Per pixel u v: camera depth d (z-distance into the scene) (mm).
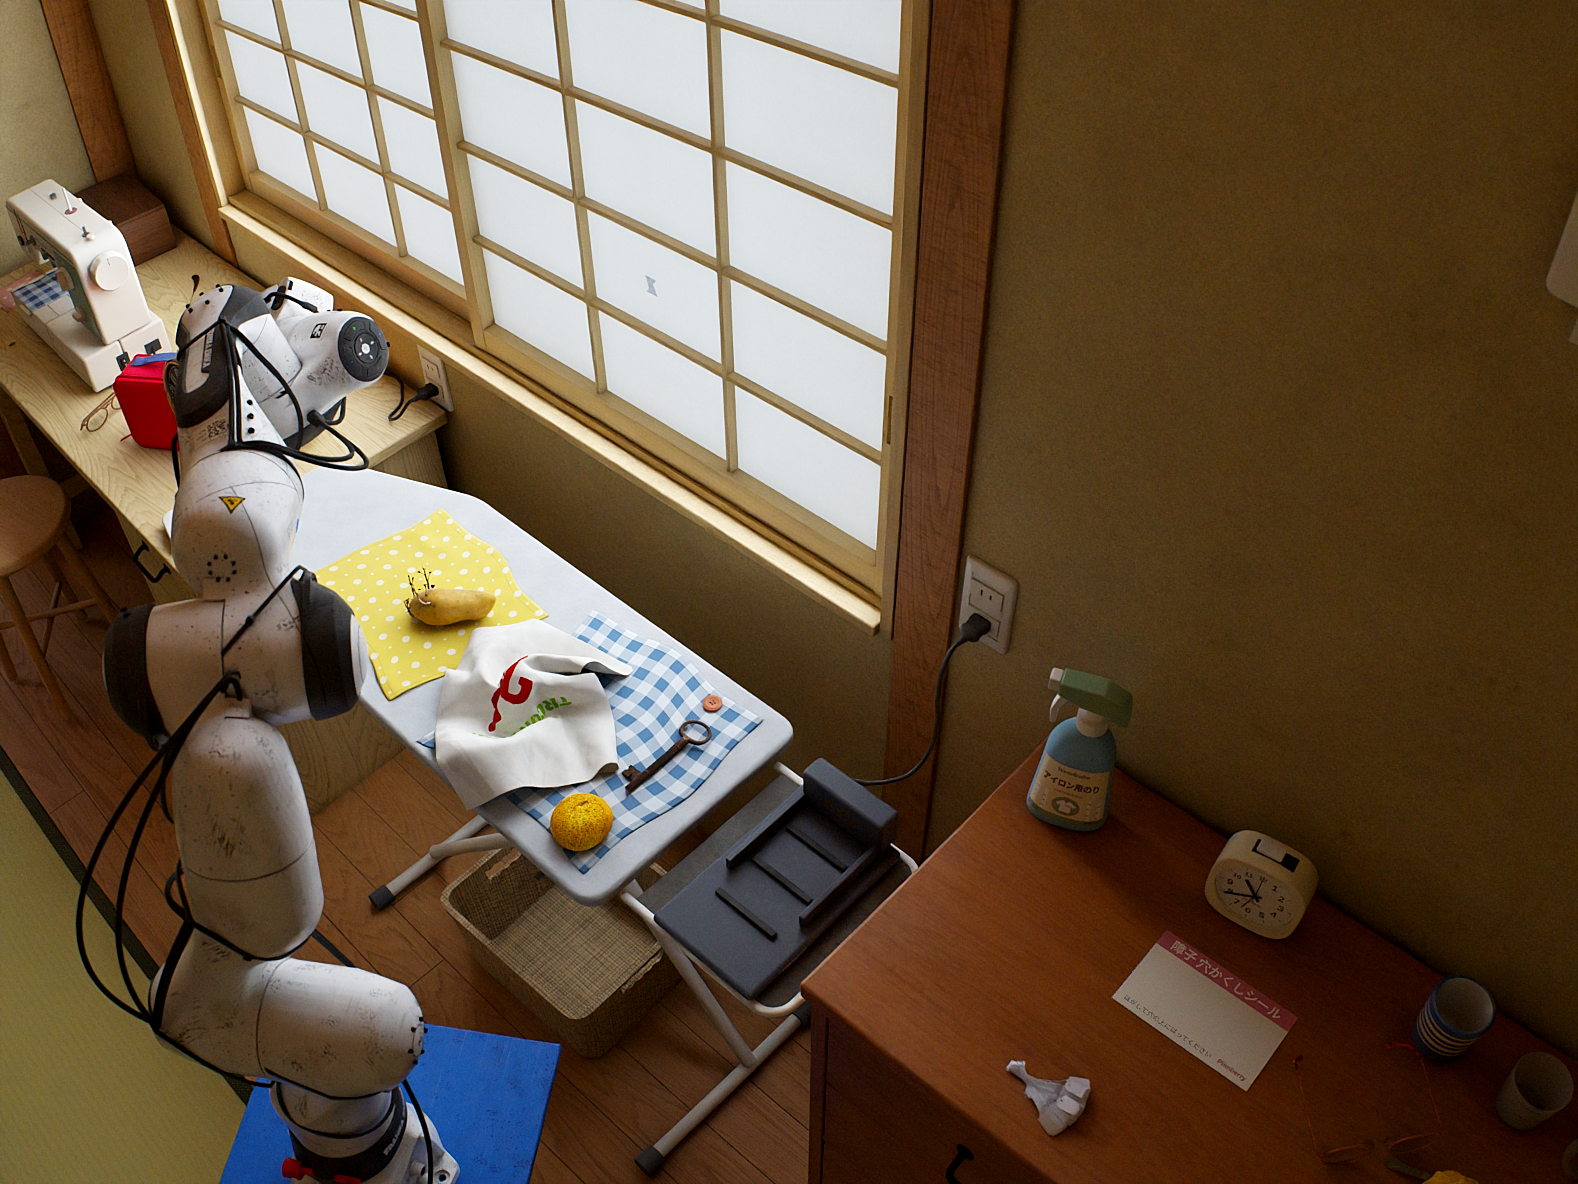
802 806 1597
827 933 1492
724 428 1807
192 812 971
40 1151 2022
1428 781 1206
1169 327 1151
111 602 2969
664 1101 2129
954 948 1353
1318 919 1360
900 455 1495
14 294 2462
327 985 1085
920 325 1361
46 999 2234
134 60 2512
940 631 1623
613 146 1638
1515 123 833
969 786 1780
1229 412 1154
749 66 1395
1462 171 882
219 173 2498
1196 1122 1206
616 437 1957
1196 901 1383
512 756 1575
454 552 1905
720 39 1400
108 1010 2225
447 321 2189
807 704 1967
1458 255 919
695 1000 2264
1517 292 900
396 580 1867
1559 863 1136
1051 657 1514
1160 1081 1238
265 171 2513
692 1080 2156
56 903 2384
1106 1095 1231
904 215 1290
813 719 1979
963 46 1127
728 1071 2168
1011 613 1515
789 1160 2054
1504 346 930
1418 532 1075
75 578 3029
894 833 1543
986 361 1335
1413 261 949
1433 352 978
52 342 2407
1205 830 1448
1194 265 1097
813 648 1870
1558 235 854
